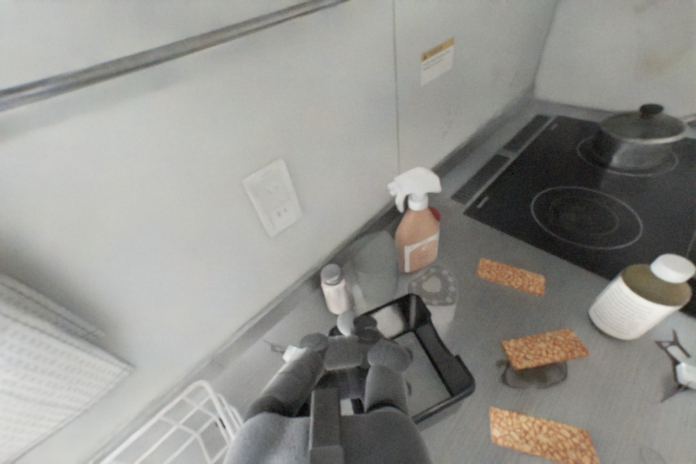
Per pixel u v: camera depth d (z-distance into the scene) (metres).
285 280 0.564
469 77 0.723
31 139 0.251
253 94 0.365
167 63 0.291
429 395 0.450
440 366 0.453
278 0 0.338
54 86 0.215
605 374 0.447
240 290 0.492
